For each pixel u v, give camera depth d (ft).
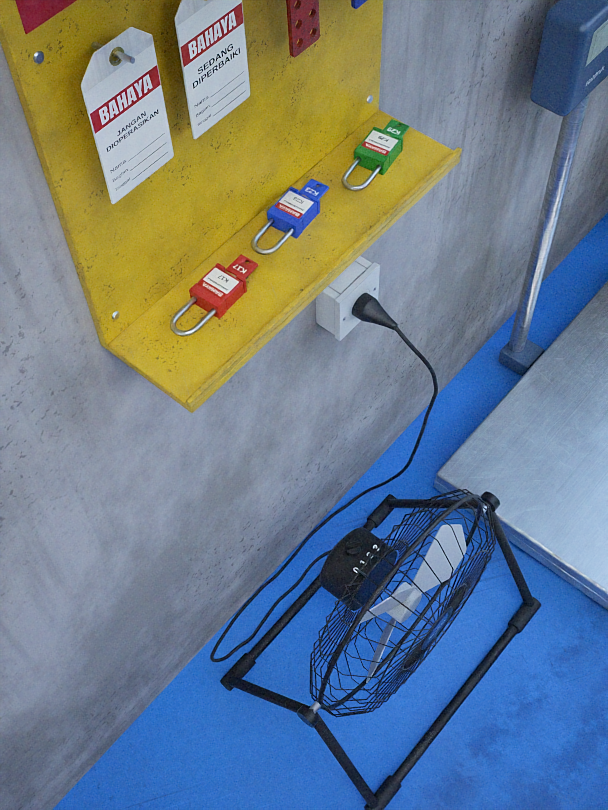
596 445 6.346
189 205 3.322
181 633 5.577
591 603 6.078
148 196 3.126
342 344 5.086
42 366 3.252
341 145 3.855
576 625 6.008
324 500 6.234
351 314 4.576
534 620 6.031
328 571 5.228
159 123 2.836
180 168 3.174
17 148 2.648
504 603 6.092
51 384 3.345
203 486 4.729
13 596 3.921
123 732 5.731
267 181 3.613
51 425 3.477
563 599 6.095
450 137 4.720
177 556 4.945
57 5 2.436
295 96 3.452
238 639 6.019
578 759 5.605
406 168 3.782
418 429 6.747
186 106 3.028
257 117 3.346
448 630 6.013
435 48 4.126
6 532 3.630
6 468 3.410
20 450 3.416
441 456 6.634
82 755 5.432
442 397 6.875
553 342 6.773
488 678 5.856
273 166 3.589
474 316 6.539
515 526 6.070
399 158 3.811
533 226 6.457
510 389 6.894
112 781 5.610
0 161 2.627
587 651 5.924
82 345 3.359
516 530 6.067
